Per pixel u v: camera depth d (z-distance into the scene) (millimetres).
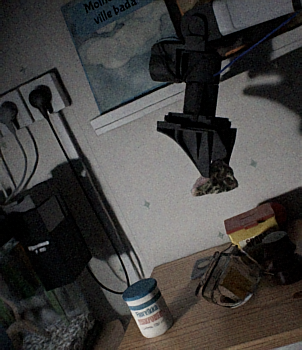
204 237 1199
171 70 879
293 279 857
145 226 1220
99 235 1251
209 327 850
